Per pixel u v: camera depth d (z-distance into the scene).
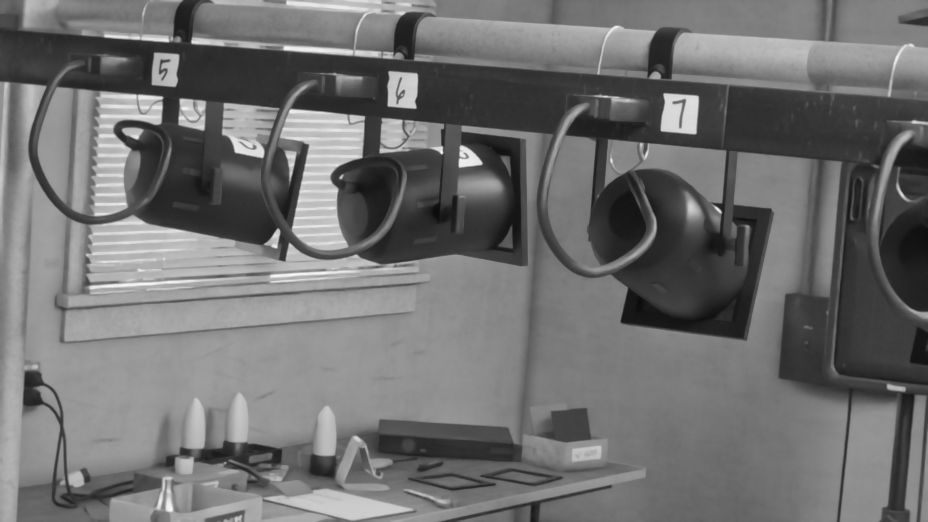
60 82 3.034
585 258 6.949
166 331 5.719
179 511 4.894
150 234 5.607
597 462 6.166
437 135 6.579
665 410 6.808
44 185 2.873
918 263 2.476
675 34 2.707
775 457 6.605
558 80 2.591
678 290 2.733
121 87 2.972
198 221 3.143
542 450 6.119
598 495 6.951
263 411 6.084
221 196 3.130
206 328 5.839
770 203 6.587
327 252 2.731
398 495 5.598
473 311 6.822
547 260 7.027
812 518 6.545
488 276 6.866
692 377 6.752
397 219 2.881
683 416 6.774
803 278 6.507
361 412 6.432
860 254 4.613
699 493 6.752
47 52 3.046
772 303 6.594
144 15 3.182
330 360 6.292
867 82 2.576
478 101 2.654
